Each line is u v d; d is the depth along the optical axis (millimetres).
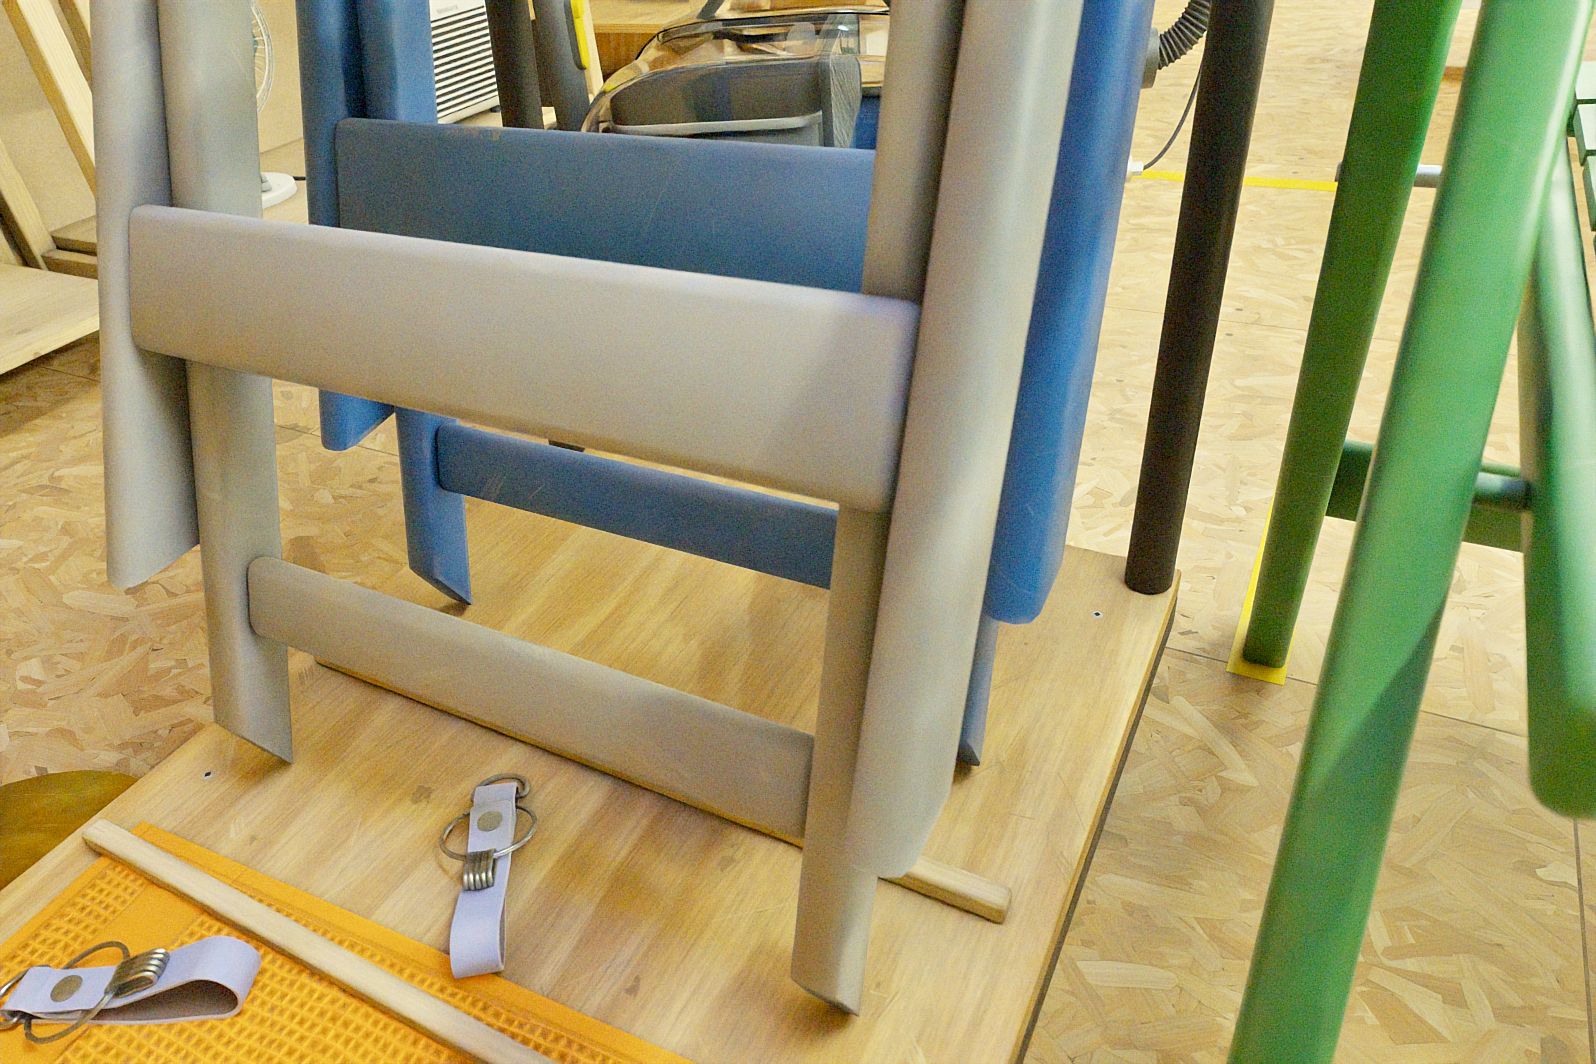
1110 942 617
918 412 294
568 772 534
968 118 275
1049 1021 582
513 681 430
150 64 439
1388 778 301
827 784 358
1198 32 994
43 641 943
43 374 1424
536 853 495
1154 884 645
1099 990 594
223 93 443
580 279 341
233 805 536
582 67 1088
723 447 325
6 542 1084
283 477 1142
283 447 1197
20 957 470
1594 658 219
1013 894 455
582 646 612
